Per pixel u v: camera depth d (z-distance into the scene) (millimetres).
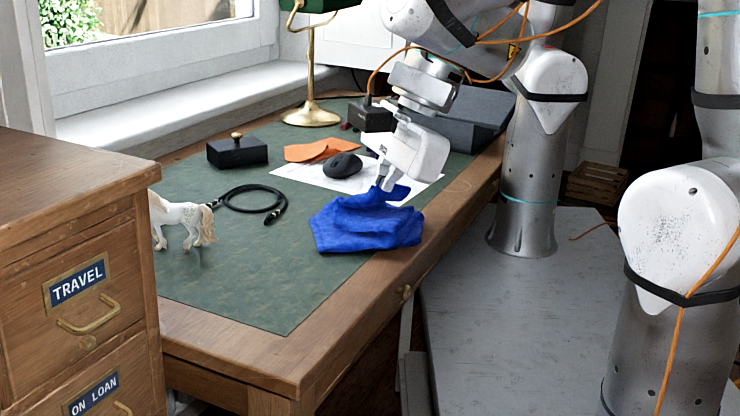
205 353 787
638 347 715
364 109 1000
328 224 1105
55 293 563
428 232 1121
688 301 648
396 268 998
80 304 594
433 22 846
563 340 1118
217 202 1177
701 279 626
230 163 1354
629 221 685
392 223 1034
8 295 523
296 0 1486
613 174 3498
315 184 1298
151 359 703
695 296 646
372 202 1093
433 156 987
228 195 1226
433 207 1222
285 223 1125
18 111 819
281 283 938
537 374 1028
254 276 953
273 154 1453
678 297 651
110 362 646
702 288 653
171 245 1030
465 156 1503
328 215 1132
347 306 892
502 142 1619
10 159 623
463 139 1508
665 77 3702
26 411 564
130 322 660
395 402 1850
